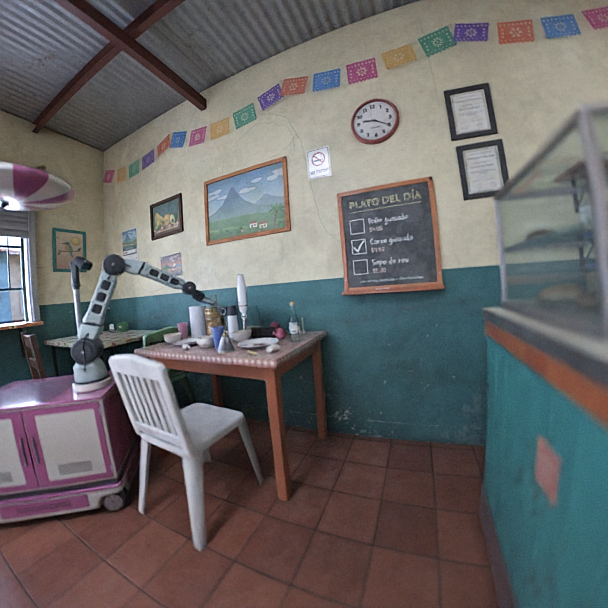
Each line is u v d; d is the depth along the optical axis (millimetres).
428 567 773
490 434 884
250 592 745
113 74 1783
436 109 1407
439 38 1353
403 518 1006
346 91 1616
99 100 2020
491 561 728
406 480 1236
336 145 1671
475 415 1422
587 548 298
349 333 1713
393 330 1598
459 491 1102
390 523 990
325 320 1775
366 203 1609
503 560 626
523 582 490
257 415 2051
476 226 1375
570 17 1033
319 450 1587
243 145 1964
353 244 1659
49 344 2100
